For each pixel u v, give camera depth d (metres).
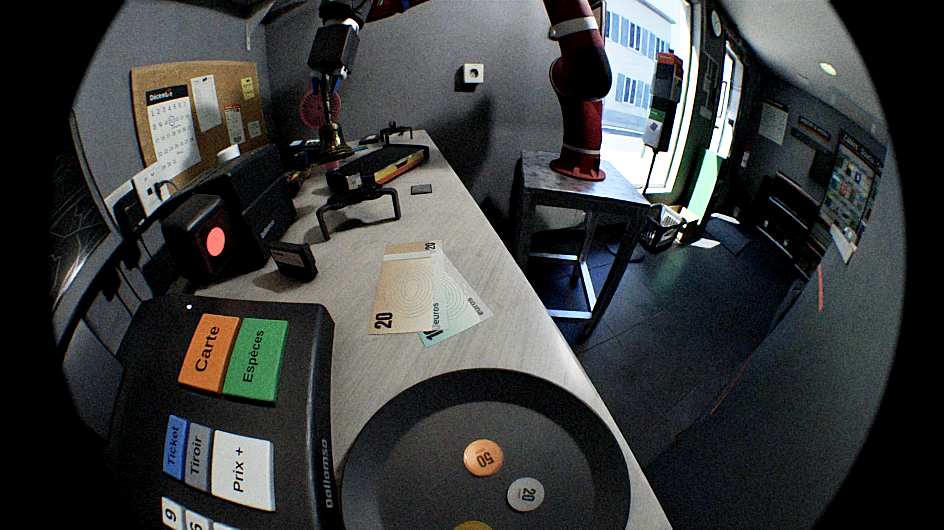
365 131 0.888
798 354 0.172
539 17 0.765
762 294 1.106
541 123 1.097
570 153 0.736
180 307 0.111
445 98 0.912
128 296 0.103
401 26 0.673
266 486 0.059
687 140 1.438
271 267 0.262
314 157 0.647
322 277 0.252
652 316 1.098
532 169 0.786
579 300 1.214
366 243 0.304
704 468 0.204
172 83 0.144
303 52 0.595
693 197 1.672
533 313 0.220
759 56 0.849
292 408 0.110
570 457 0.116
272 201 0.283
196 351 0.092
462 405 0.149
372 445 0.117
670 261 1.462
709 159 1.404
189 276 0.133
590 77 0.436
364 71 0.741
